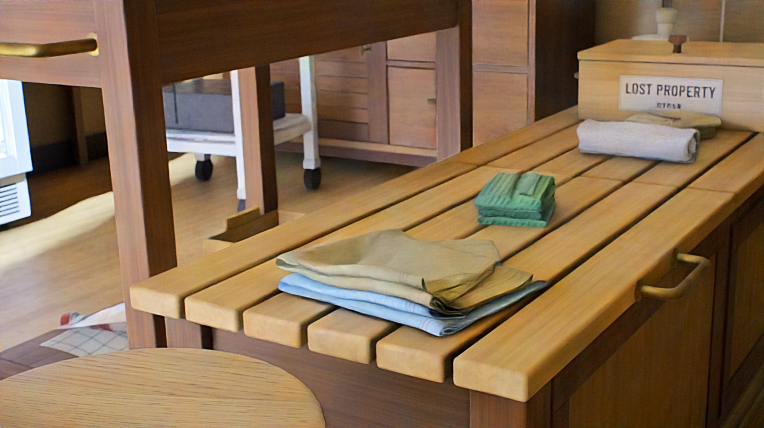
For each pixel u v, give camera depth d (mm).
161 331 1088
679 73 1479
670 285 970
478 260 871
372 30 1369
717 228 1096
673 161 1274
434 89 2885
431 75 2879
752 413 1543
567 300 820
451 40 1572
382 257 886
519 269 898
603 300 818
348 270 821
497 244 970
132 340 1102
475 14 2758
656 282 930
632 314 882
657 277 914
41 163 3252
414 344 743
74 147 3332
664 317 974
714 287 1123
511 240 981
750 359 1327
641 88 1512
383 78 2969
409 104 2942
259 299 848
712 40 2864
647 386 954
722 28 2753
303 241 1001
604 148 1306
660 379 989
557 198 1126
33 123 3217
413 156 3002
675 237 975
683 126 1377
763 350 1393
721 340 1189
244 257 953
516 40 2712
